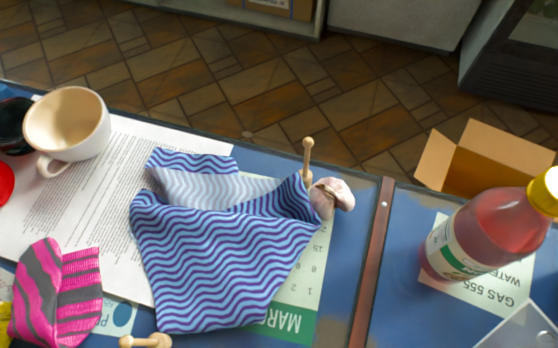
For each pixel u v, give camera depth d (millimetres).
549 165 1211
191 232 434
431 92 1718
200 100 1696
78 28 1916
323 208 436
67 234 455
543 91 1520
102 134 464
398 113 1662
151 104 1687
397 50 1839
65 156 449
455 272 375
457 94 1713
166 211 443
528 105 1611
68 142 507
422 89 1726
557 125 1634
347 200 435
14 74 1773
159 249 439
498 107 1679
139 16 1955
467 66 1606
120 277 431
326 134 1611
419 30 1674
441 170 1213
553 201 244
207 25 1921
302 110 1669
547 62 1397
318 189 443
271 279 402
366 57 1817
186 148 511
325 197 439
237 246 425
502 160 1236
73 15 1961
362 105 1682
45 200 476
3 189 463
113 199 476
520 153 1231
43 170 440
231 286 400
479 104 1686
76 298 412
